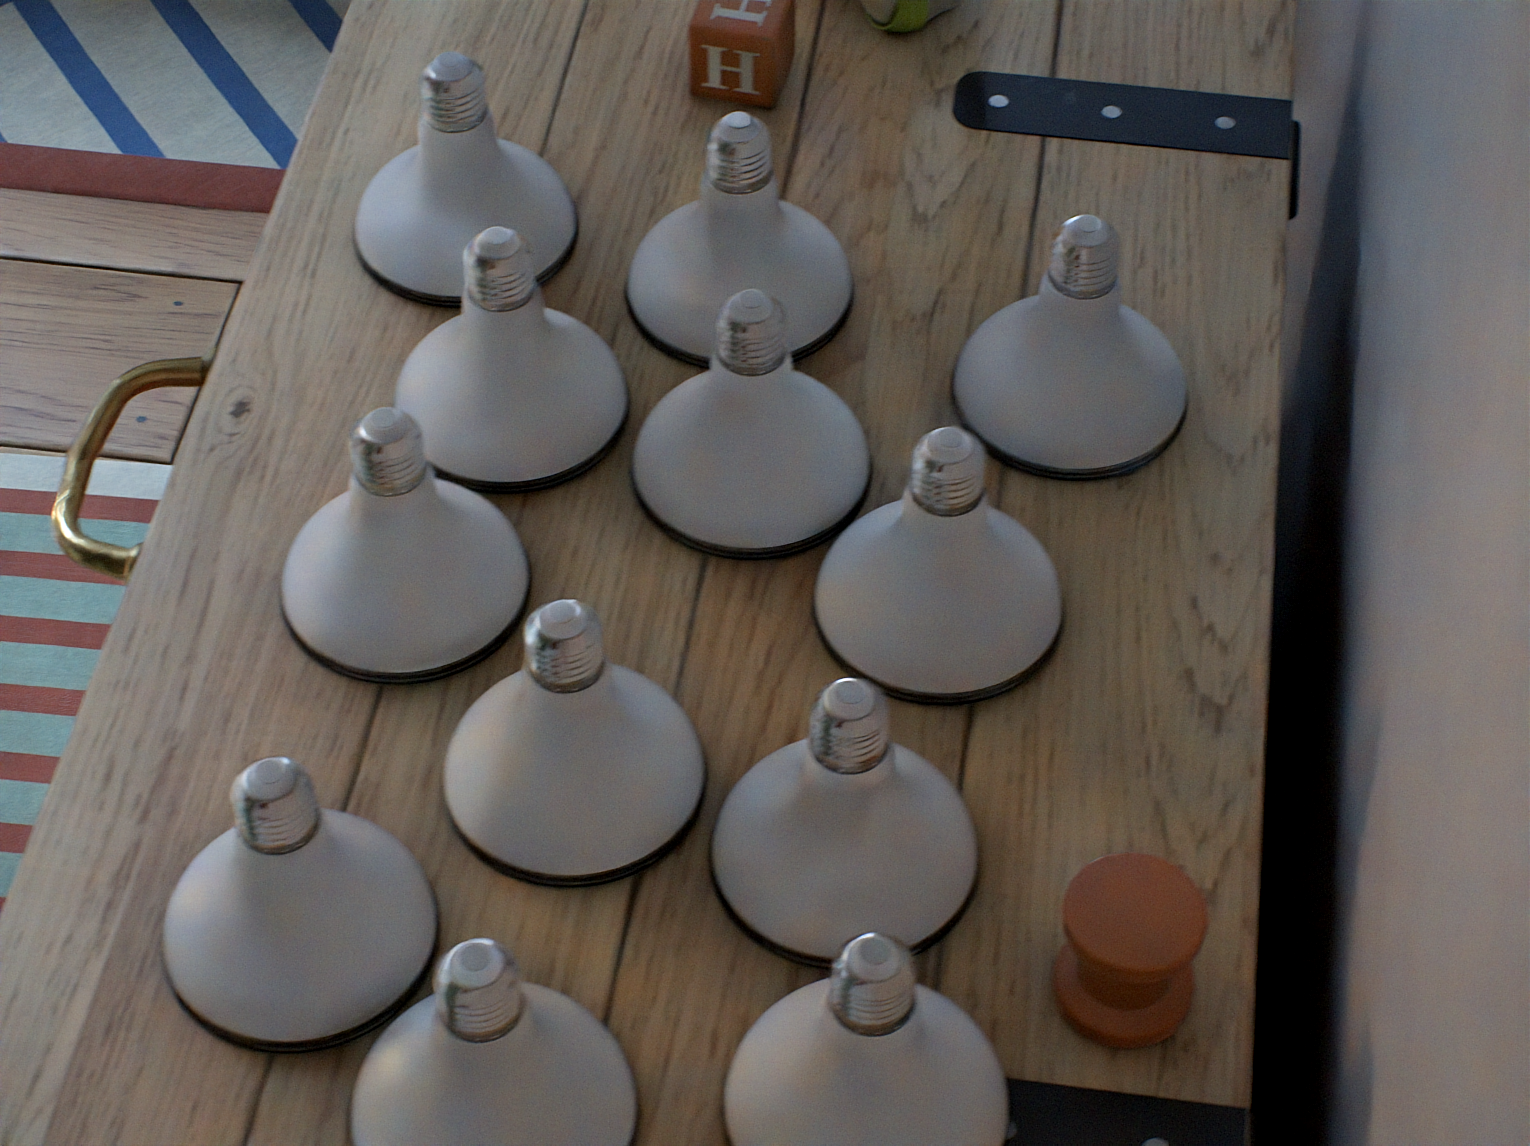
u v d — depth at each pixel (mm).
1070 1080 977
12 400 1858
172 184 1987
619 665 1094
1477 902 751
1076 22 1346
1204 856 1037
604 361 1168
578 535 1137
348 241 1248
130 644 1100
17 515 1786
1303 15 1802
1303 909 1206
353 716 1078
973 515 1057
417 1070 939
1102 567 1127
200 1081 976
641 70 1323
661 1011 994
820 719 967
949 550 1063
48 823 1046
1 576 1753
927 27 1344
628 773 1024
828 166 1280
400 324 1214
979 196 1267
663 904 1023
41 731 1675
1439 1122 774
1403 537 995
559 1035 951
